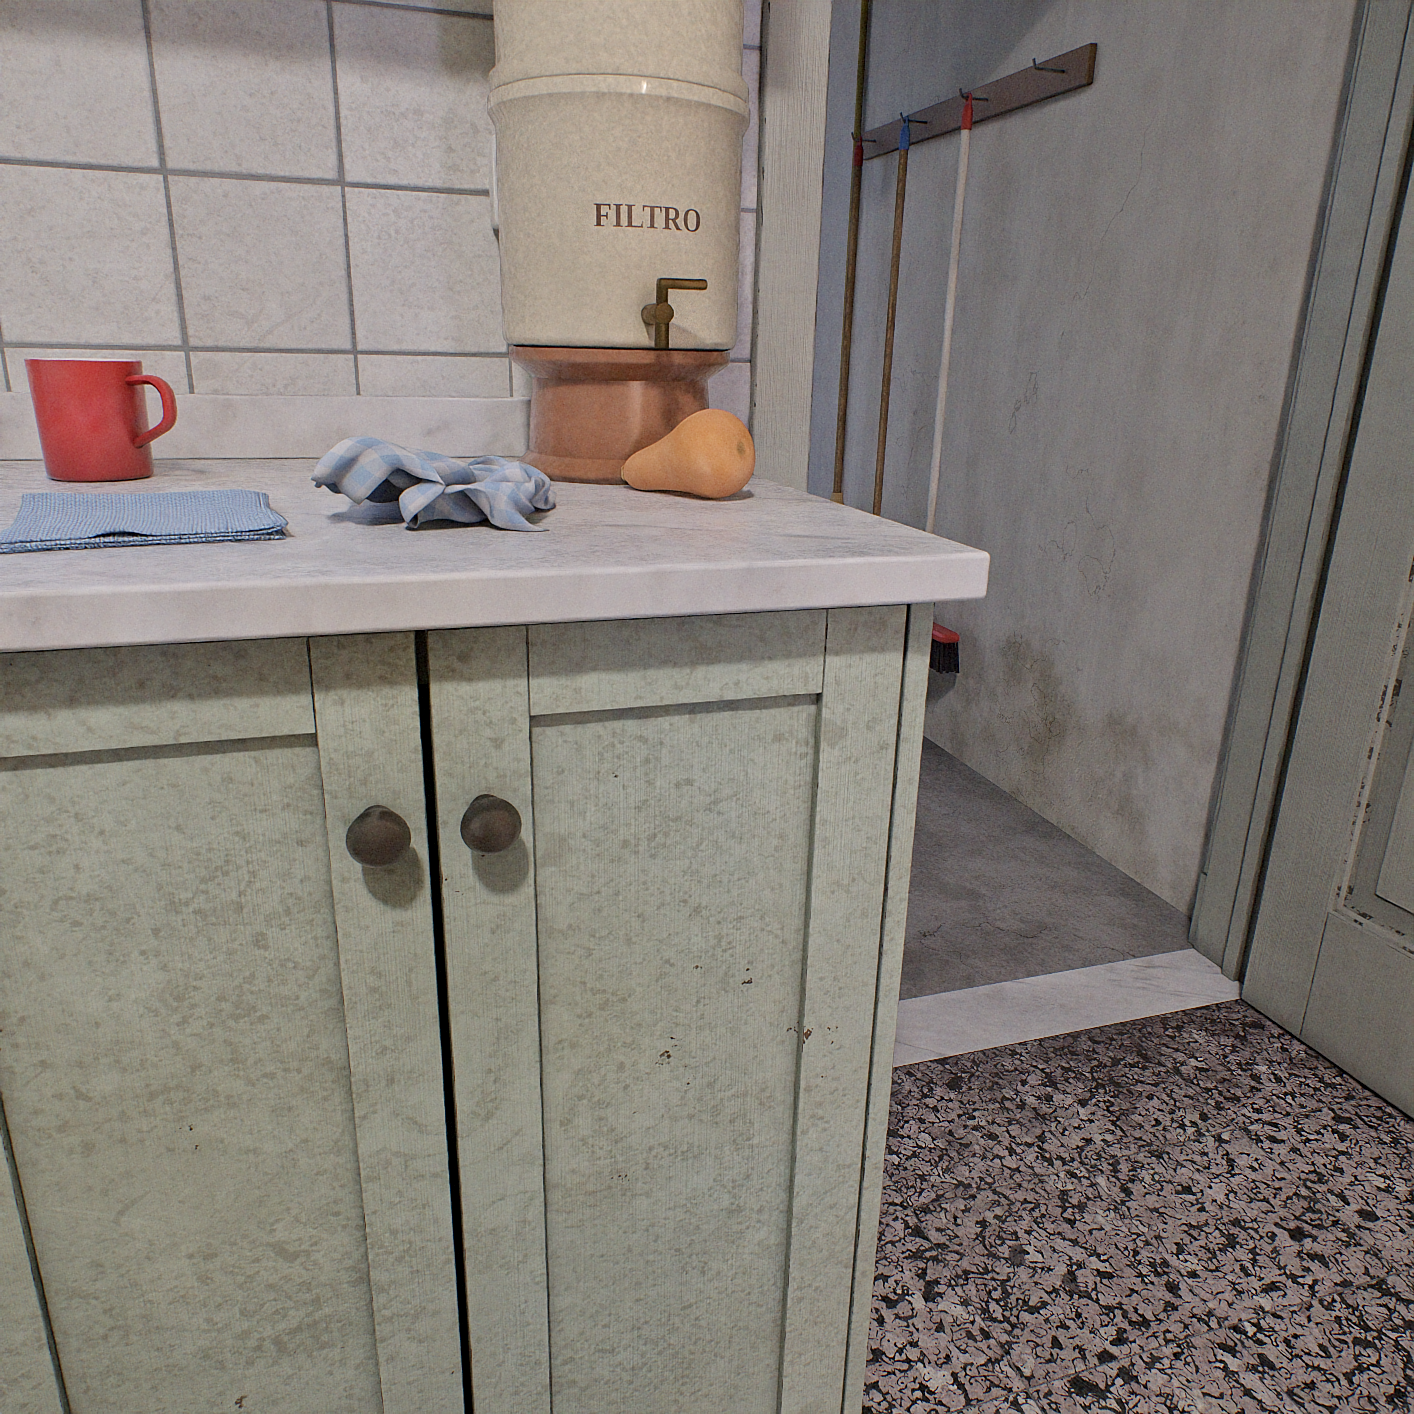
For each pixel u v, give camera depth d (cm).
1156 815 207.8
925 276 274.4
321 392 106.0
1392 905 148.4
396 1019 65.2
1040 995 175.4
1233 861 179.8
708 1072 74.8
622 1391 81.5
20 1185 61.8
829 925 73.2
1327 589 152.7
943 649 264.1
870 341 305.7
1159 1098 151.7
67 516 65.8
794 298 116.0
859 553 63.3
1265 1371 111.2
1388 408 141.8
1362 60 146.6
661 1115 74.7
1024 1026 167.2
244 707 56.8
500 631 59.9
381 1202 68.8
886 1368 110.3
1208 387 187.0
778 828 70.5
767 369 117.5
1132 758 213.1
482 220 105.8
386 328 106.1
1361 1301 119.6
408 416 107.3
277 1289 69.3
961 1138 143.0
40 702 53.7
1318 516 157.4
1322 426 157.0
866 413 311.4
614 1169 74.8
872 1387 108.3
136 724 55.4
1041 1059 159.5
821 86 110.2
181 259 99.0
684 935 70.7
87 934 58.7
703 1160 77.1
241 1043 63.4
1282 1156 141.2
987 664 260.5
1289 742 167.0
